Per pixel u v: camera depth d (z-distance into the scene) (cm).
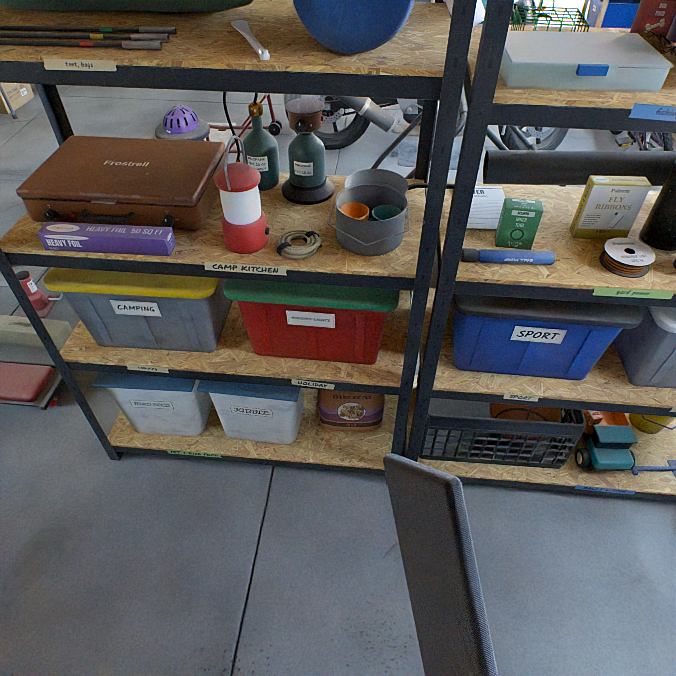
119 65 92.8
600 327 131.4
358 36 89.2
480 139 95.2
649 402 143.9
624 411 146.8
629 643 152.1
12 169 350.7
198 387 166.2
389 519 178.4
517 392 146.3
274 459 184.2
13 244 127.4
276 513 179.9
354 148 373.5
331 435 190.5
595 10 432.0
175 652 150.2
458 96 90.2
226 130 391.5
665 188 118.9
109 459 194.7
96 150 140.8
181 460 194.4
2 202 321.3
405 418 158.2
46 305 236.4
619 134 390.5
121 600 160.0
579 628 154.8
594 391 146.6
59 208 128.9
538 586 163.2
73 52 94.1
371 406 180.1
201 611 157.9
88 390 217.7
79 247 124.2
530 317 128.4
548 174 129.0
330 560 168.7
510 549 171.3
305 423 194.2
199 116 411.7
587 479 178.2
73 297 141.6
